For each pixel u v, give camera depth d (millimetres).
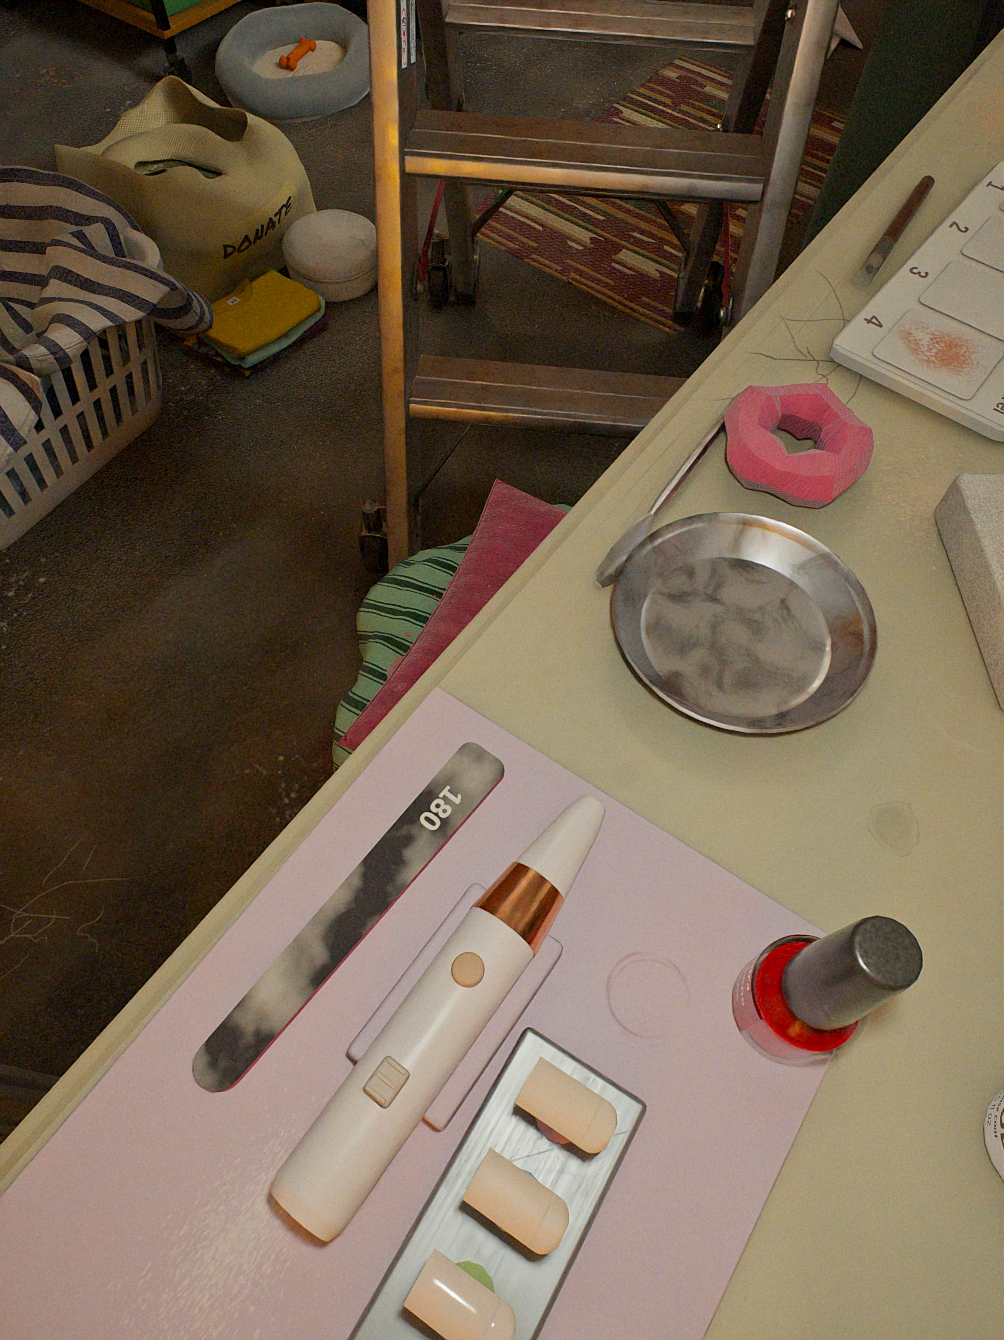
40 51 1974
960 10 1057
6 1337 215
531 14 1016
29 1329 216
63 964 979
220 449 1377
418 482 1161
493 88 1942
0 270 1332
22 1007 955
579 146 878
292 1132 239
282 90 1787
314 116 1848
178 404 1424
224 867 1039
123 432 1343
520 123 898
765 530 336
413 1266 219
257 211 1437
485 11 1017
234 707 1147
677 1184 235
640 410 1029
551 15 1015
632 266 1629
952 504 341
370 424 1412
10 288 1349
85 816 1067
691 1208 232
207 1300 220
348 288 1526
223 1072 243
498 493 716
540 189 1258
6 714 1134
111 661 1178
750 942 268
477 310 1561
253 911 269
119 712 1139
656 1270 225
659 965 264
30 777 1090
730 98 1146
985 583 319
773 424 360
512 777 293
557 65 2000
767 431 348
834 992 202
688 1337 218
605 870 278
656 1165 237
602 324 1550
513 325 1543
